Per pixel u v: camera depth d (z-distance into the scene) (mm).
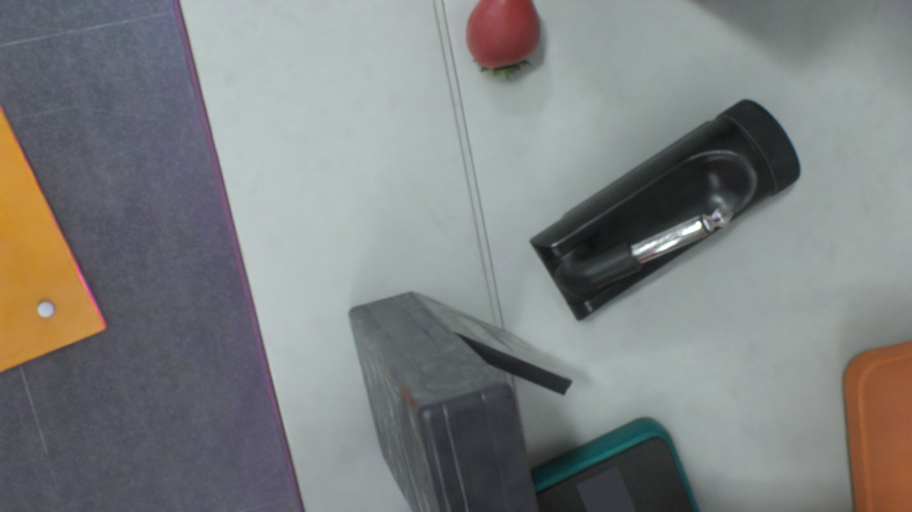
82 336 1231
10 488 1266
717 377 378
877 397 378
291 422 354
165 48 1194
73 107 1189
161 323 1257
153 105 1204
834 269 378
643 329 369
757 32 354
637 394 374
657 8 347
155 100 1203
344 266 346
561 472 361
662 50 350
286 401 352
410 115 340
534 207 353
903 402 380
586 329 366
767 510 393
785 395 385
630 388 373
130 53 1188
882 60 364
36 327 1220
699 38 351
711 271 369
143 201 1224
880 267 381
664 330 371
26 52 1169
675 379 376
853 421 374
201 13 322
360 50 333
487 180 348
